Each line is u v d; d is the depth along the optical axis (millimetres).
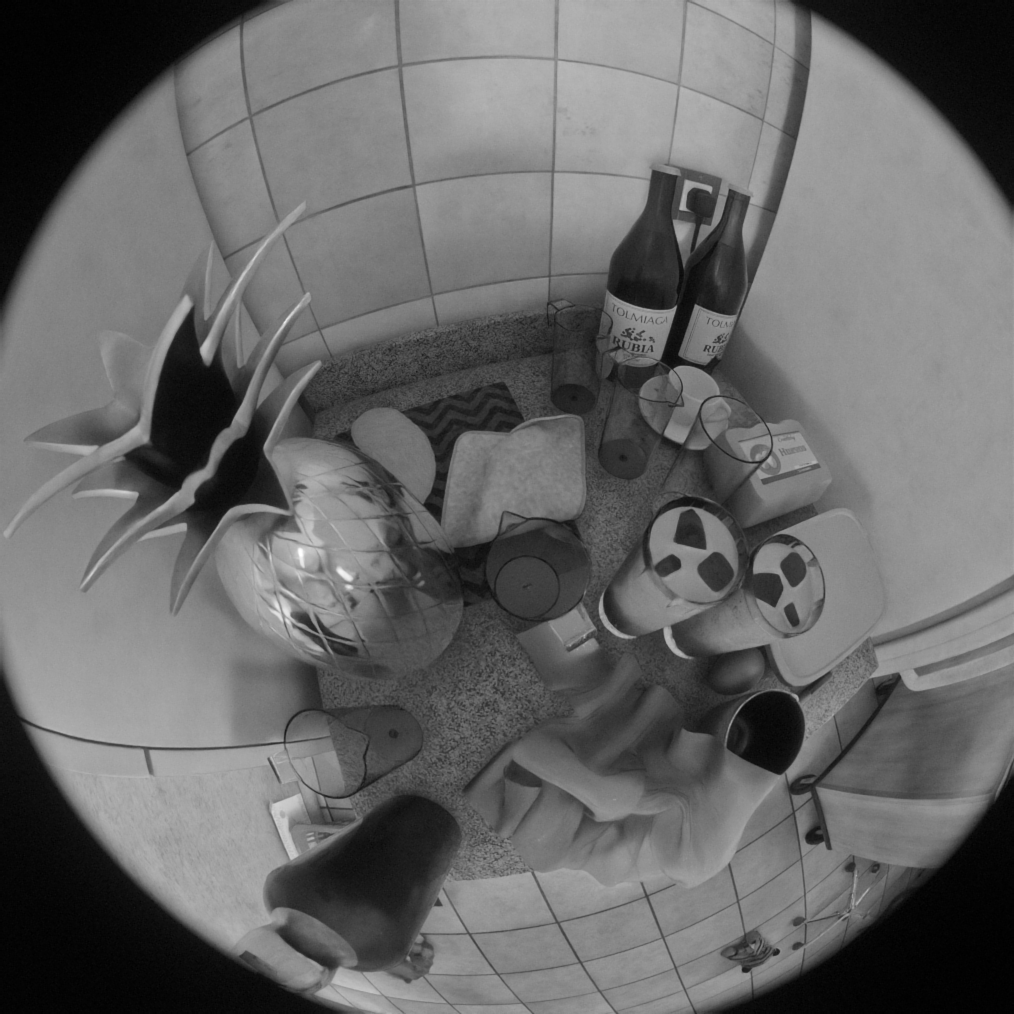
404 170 223
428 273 345
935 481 182
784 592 162
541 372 451
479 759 227
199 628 148
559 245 355
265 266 247
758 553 176
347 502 137
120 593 86
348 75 103
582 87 169
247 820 383
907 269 138
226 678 155
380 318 373
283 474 123
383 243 290
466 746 233
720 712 200
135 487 64
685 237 365
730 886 484
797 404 381
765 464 296
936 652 163
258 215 193
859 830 298
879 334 212
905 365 191
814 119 114
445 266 343
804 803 642
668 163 262
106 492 54
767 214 324
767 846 566
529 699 257
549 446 354
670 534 182
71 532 56
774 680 248
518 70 145
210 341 61
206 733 109
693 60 119
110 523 88
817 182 180
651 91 170
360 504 142
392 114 162
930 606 186
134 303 96
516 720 247
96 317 62
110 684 54
